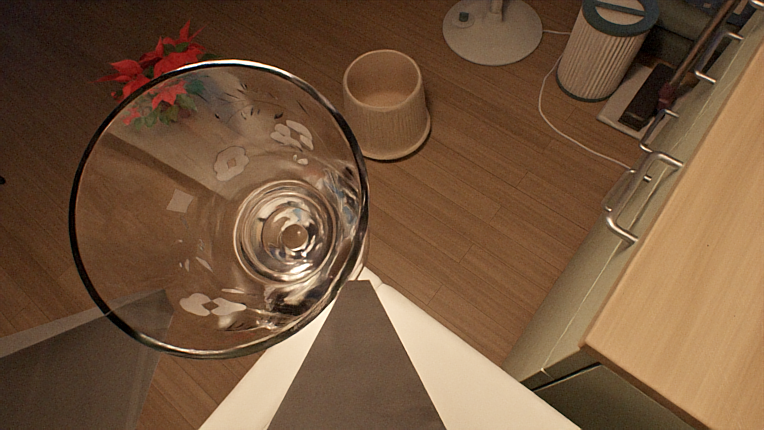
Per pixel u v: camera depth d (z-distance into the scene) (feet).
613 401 1.392
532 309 4.027
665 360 1.159
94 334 0.324
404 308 1.177
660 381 1.139
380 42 5.546
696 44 4.028
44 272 4.471
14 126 5.313
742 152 1.407
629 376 1.173
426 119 4.720
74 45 5.847
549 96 5.036
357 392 0.174
